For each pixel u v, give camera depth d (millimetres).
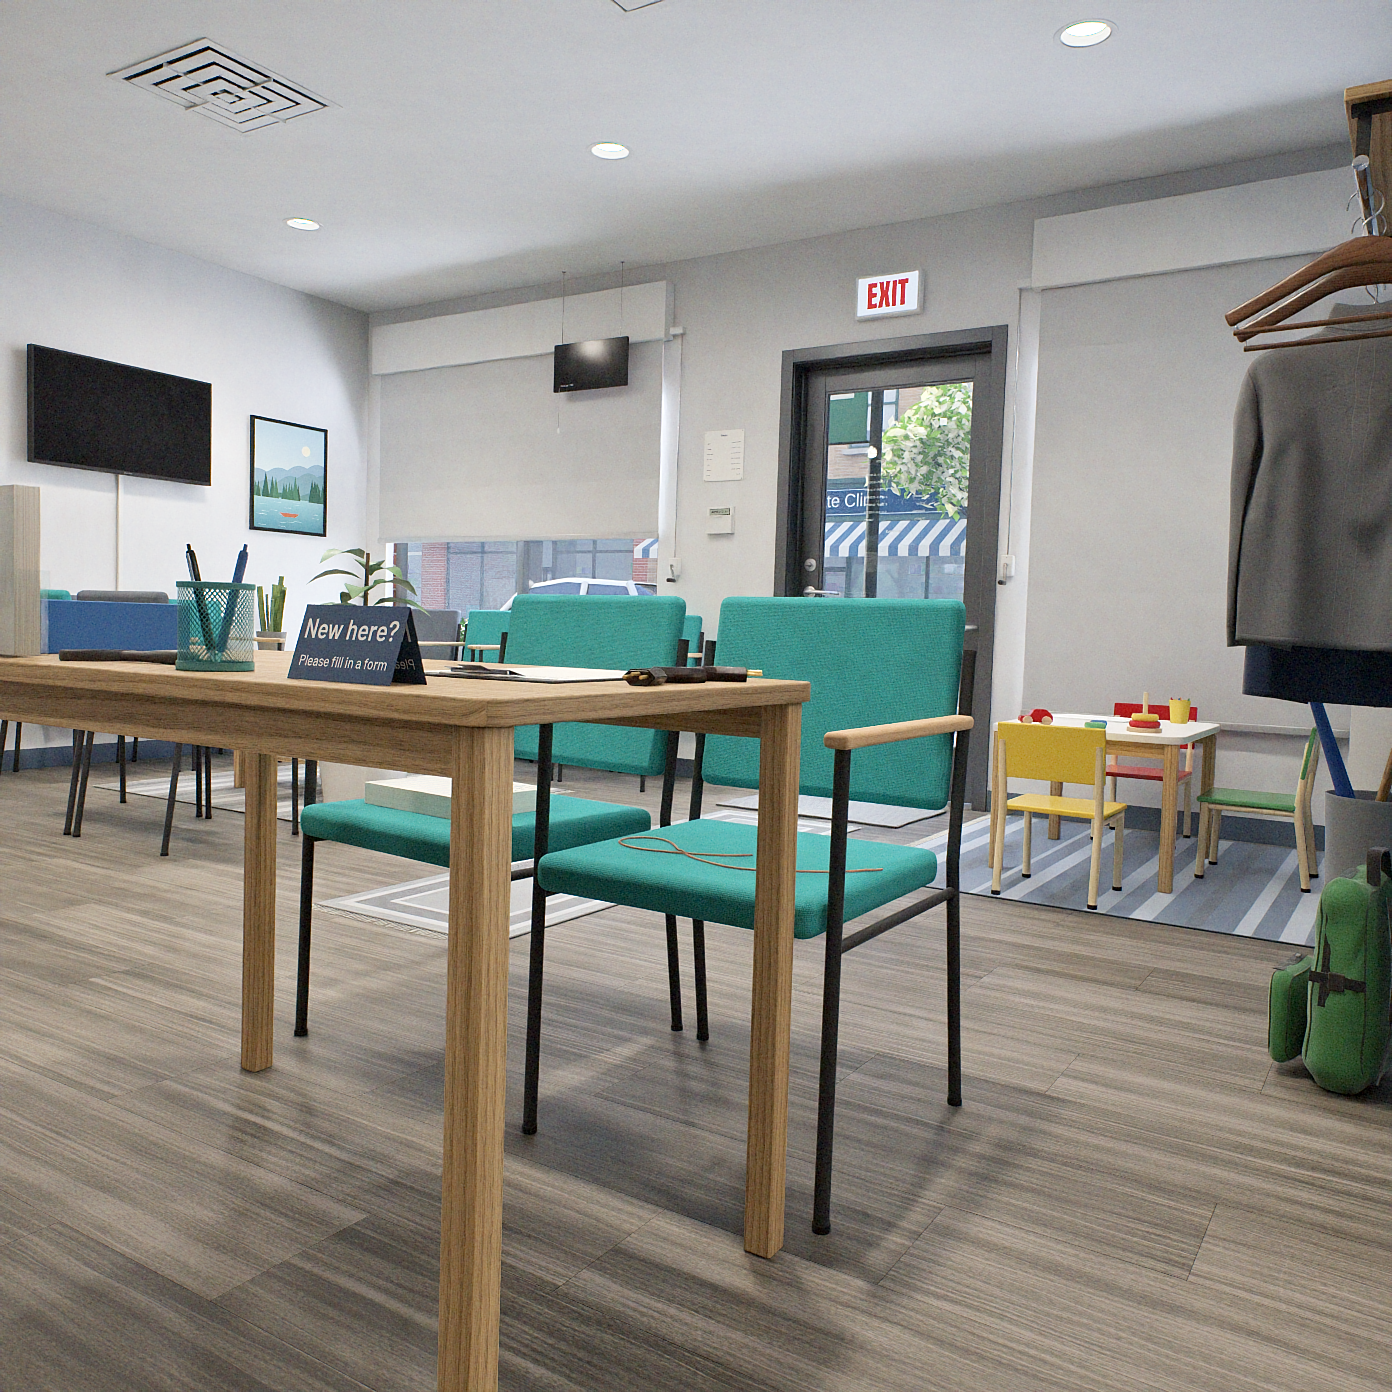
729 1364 1274
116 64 4165
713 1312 1368
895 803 1963
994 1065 2178
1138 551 4887
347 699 1053
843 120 4405
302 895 2212
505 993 1025
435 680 1228
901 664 1982
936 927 3185
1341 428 2434
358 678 1129
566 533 6537
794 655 2094
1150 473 4853
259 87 4262
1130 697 4921
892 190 5081
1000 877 3588
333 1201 1600
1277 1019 2166
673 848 1851
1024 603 5191
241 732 1177
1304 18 3619
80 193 5464
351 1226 1536
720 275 5997
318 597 7182
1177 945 3083
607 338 6236
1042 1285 1449
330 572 4139
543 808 1809
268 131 4683
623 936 2991
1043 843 4506
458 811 1003
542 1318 1347
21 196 5537
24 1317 1327
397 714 1019
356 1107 1905
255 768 2013
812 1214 1603
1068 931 3190
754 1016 1486
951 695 1936
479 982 997
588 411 6426
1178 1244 1559
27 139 4862
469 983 1001
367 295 6998
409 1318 1340
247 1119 1850
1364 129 1928
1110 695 4964
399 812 2114
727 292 5977
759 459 5901
